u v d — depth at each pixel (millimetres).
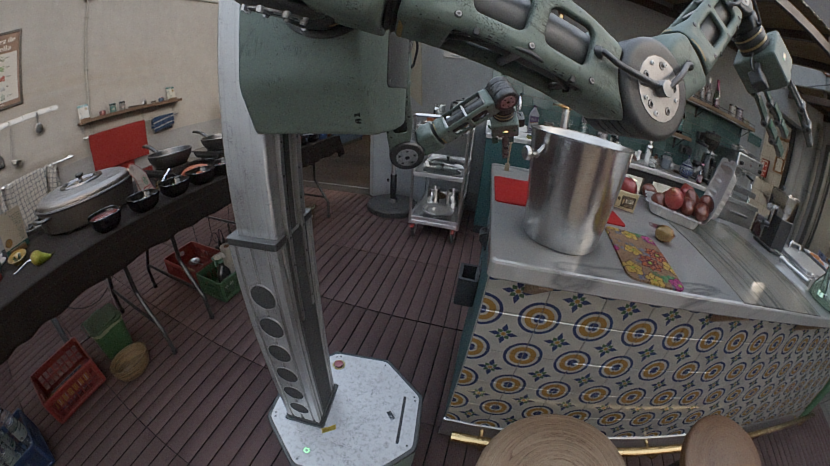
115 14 1371
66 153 1414
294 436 751
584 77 177
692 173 1713
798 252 516
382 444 756
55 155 1310
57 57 1023
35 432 454
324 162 4631
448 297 1809
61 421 611
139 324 1342
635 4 1576
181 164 1473
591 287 437
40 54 852
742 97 1408
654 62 158
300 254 597
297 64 288
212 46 2651
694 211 624
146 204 976
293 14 186
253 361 1280
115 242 843
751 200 2564
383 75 325
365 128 342
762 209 2282
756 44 129
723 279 406
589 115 232
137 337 1253
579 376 703
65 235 780
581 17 158
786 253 514
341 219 2752
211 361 1234
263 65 292
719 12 136
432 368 1358
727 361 504
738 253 518
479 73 2433
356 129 345
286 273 547
